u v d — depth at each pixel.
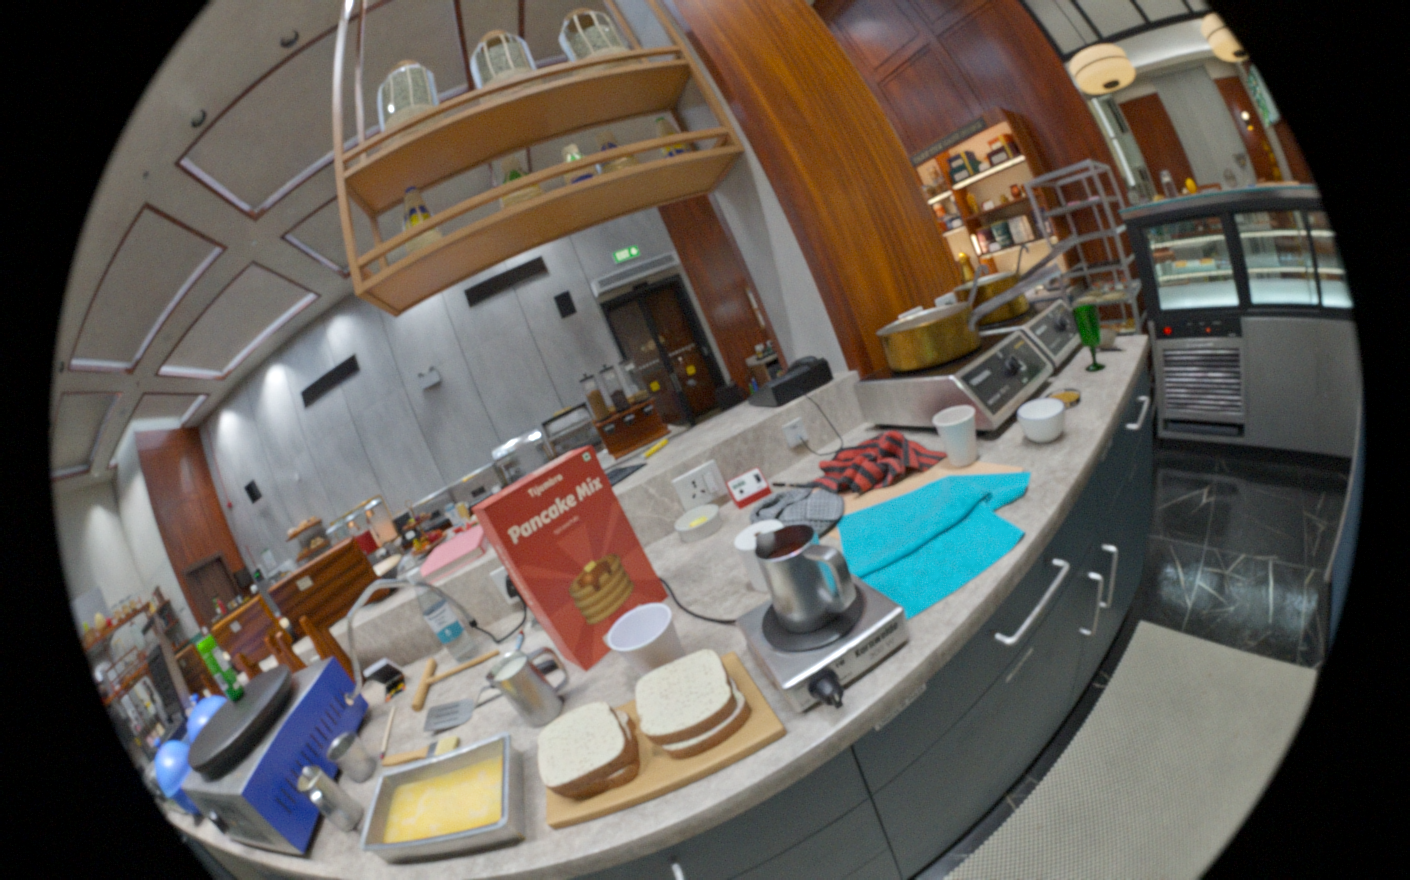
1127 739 0.471
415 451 4.427
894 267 1.114
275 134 1.160
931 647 0.348
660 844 0.261
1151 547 0.953
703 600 0.630
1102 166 1.181
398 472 4.355
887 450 0.767
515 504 0.524
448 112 2.275
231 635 0.467
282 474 3.662
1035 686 0.500
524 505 0.533
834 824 0.350
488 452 4.759
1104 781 0.422
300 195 1.855
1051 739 0.678
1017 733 0.511
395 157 0.739
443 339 4.468
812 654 0.357
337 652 0.640
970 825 0.543
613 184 0.954
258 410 3.442
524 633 0.731
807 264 1.068
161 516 1.632
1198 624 0.528
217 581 2.546
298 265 2.612
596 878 0.254
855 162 1.056
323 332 3.818
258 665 0.535
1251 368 0.582
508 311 4.726
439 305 4.409
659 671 0.418
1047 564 0.445
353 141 1.891
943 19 1.585
